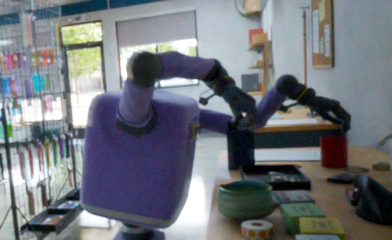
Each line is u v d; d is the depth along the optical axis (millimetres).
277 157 1739
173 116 1436
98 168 1550
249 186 1109
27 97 3124
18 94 10782
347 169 1455
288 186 1264
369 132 1901
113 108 1509
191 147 1740
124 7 9560
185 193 1628
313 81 3173
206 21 9032
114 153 1518
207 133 9340
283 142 2426
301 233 868
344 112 1366
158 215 1495
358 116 2059
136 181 1503
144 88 1149
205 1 8984
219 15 8932
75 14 9957
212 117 1750
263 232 921
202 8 9023
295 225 921
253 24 8742
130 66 1110
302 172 1354
